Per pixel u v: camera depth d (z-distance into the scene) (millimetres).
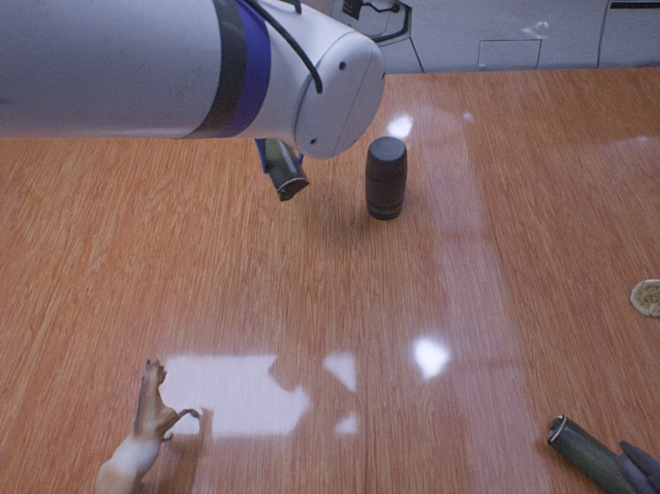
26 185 983
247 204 934
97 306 810
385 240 873
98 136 230
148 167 1003
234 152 1022
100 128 219
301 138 322
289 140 331
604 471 600
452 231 880
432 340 755
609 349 737
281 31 262
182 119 245
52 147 1049
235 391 716
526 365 726
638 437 661
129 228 908
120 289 828
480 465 646
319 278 829
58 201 954
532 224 884
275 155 735
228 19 240
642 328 756
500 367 726
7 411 709
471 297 798
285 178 707
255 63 258
